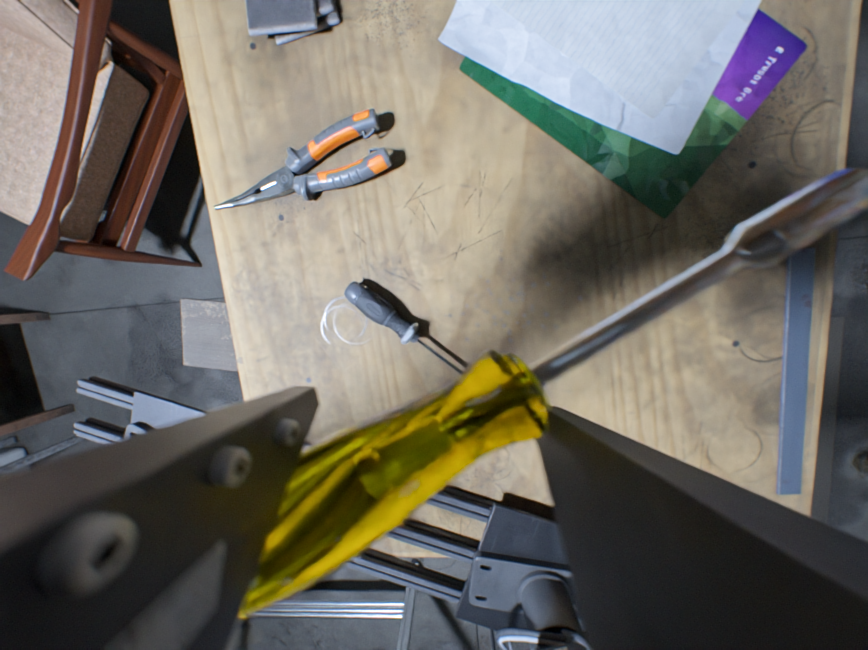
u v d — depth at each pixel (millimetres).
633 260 333
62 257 1279
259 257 372
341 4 322
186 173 1175
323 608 1166
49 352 1356
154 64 816
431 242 350
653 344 344
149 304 1274
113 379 1346
